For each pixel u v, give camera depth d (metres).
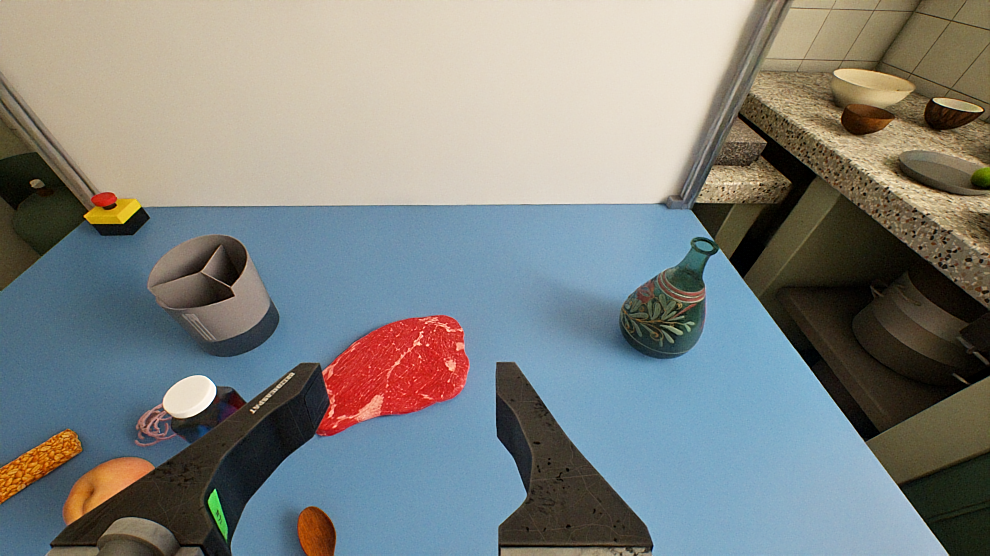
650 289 0.600
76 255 0.787
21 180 1.400
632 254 0.841
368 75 0.735
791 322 1.344
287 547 0.445
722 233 1.227
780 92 1.221
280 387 0.156
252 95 0.750
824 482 0.513
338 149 0.838
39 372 0.596
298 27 0.674
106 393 0.574
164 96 0.742
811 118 1.072
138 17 0.651
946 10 1.178
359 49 0.703
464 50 0.714
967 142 0.985
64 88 0.723
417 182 0.907
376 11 0.663
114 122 0.772
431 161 0.871
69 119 0.763
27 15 0.641
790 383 0.620
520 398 0.149
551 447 0.128
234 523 0.129
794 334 1.397
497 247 0.844
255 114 0.776
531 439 0.131
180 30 0.668
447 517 0.471
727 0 0.680
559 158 0.882
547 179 0.921
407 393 0.569
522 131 0.832
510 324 0.691
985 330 0.647
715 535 0.466
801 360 0.653
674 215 0.953
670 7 0.682
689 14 0.692
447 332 0.653
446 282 0.762
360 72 0.731
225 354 0.618
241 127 0.793
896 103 1.179
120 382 0.588
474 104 0.785
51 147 0.778
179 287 0.566
